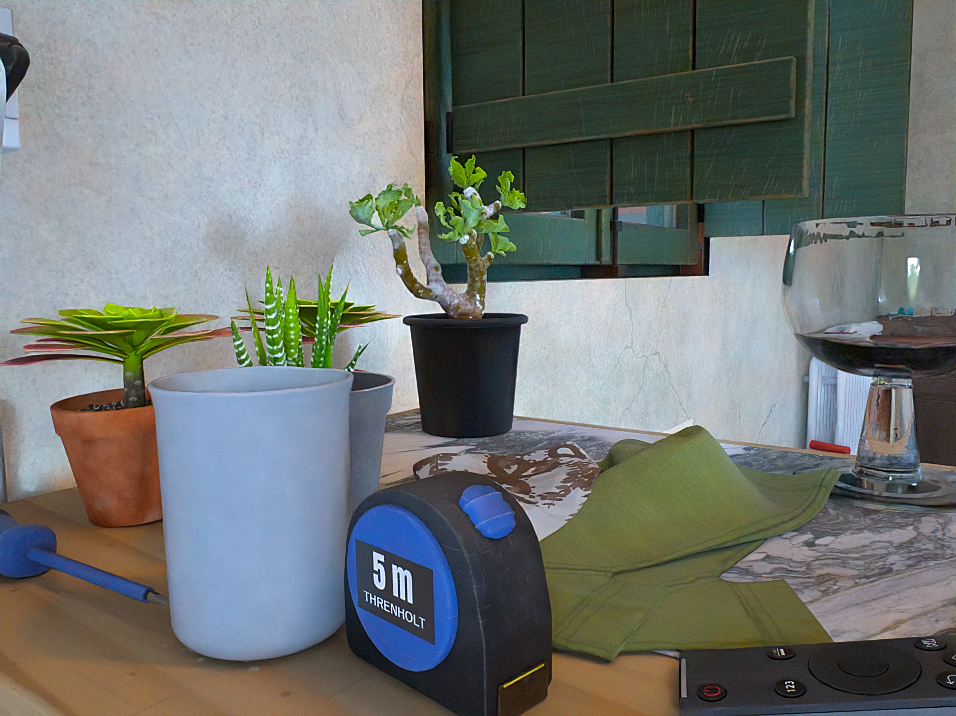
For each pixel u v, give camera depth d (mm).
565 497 400
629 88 719
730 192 690
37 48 502
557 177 782
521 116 784
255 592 259
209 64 607
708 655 253
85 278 538
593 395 1179
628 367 1276
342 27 718
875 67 1297
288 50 669
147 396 461
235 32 624
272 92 658
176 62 584
